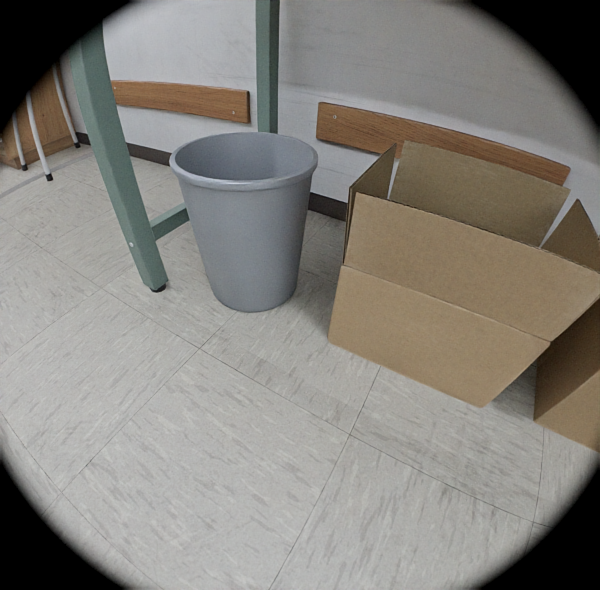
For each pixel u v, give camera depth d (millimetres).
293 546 340
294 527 356
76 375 485
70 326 558
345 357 547
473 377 446
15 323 551
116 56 907
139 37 818
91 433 419
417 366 491
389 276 404
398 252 370
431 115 610
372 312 463
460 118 584
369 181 420
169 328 572
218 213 434
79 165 1135
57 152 1259
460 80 540
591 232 343
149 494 370
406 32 530
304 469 409
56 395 455
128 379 489
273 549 337
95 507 348
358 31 570
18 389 452
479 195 496
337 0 545
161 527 343
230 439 433
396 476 406
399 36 541
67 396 456
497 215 500
